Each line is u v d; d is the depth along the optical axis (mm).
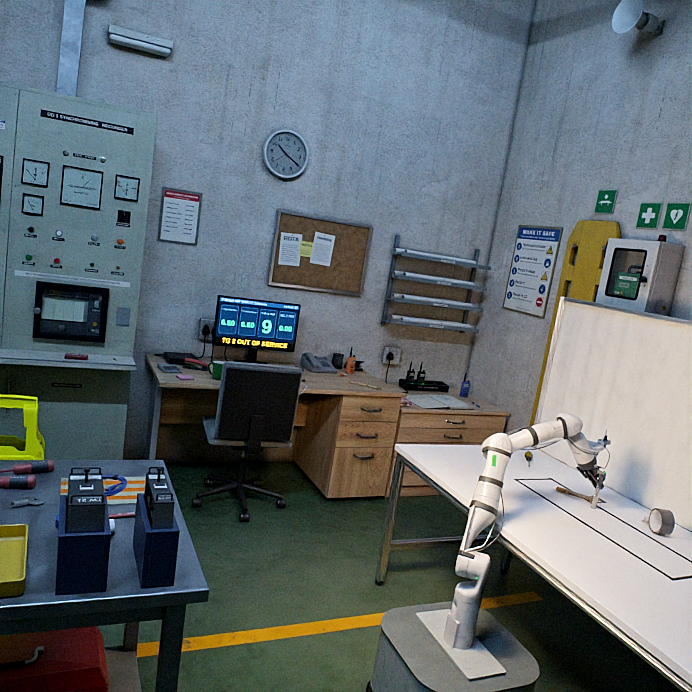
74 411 3243
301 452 4177
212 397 3835
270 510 3511
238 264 3897
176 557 1172
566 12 4085
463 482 2434
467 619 1972
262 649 2299
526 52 4441
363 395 3663
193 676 2097
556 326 3002
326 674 2216
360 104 4005
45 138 2916
